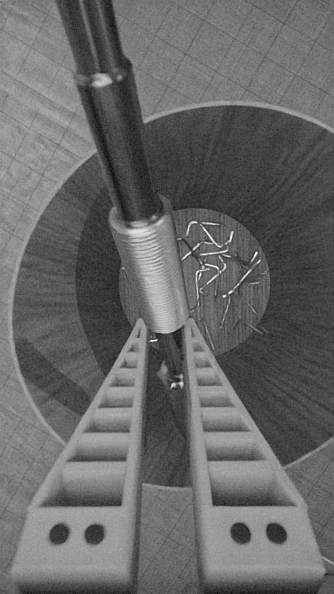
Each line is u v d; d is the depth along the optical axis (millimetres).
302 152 255
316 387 321
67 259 332
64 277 335
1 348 575
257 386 400
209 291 534
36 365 272
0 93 537
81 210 306
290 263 436
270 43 512
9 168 547
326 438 269
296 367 370
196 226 526
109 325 460
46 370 283
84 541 80
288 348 408
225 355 530
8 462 594
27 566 76
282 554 77
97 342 401
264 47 513
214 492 100
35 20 525
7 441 590
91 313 411
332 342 330
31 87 534
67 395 294
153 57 522
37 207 551
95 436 105
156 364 491
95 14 70
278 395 359
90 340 386
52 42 527
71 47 76
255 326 536
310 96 517
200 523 89
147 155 96
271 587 80
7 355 576
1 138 544
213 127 258
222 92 522
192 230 527
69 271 344
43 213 253
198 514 94
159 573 599
